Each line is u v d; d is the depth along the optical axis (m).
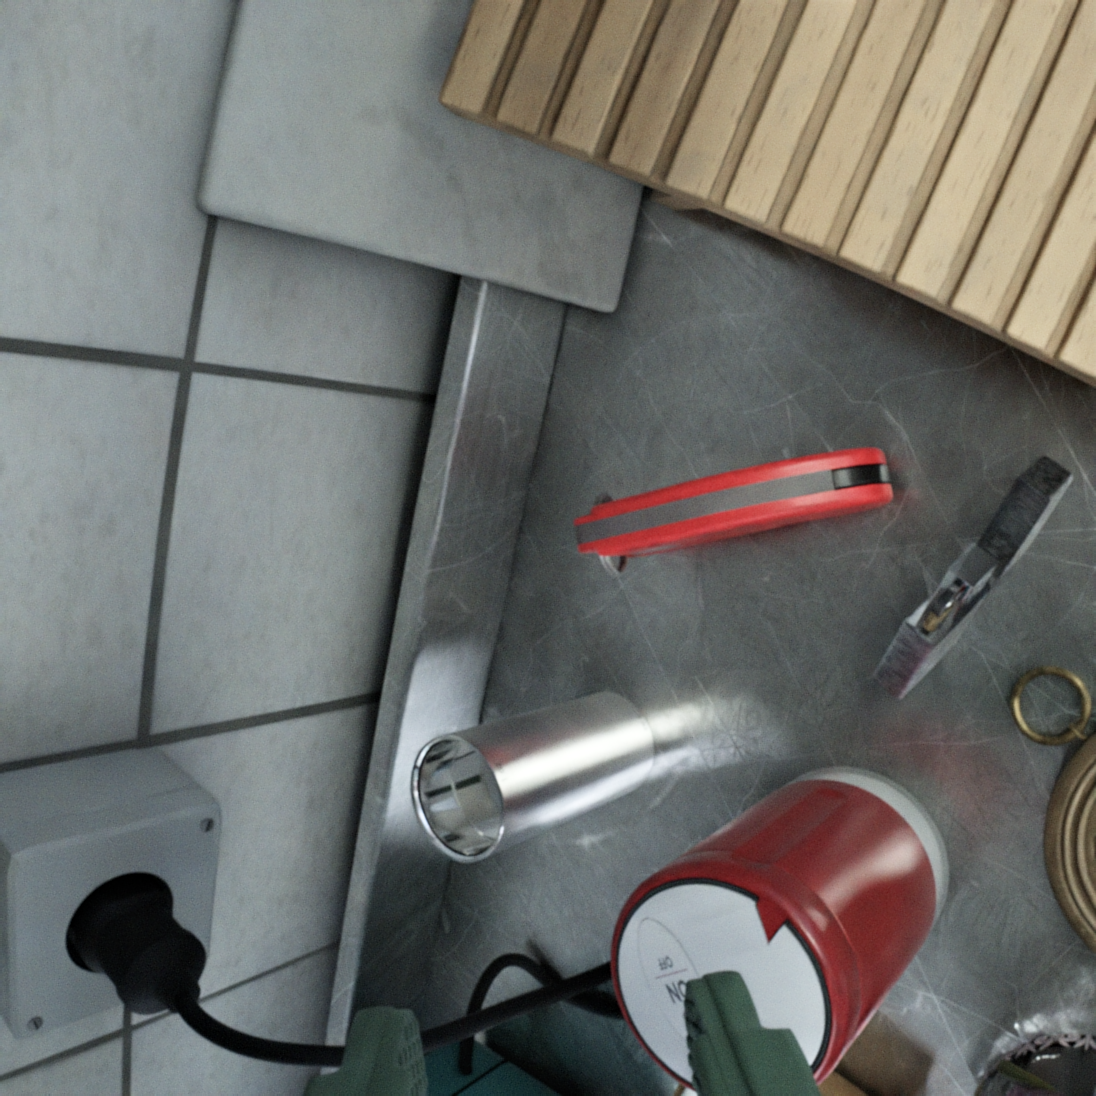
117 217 0.270
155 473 0.309
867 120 0.215
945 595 0.256
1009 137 0.212
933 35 0.206
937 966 0.305
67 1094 0.345
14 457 0.267
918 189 0.221
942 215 0.217
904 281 0.224
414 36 0.300
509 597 0.434
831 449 0.331
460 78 0.231
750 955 0.228
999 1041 0.290
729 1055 0.131
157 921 0.279
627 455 0.389
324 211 0.302
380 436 0.390
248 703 0.373
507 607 0.435
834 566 0.332
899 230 0.224
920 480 0.310
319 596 0.388
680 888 0.241
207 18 0.270
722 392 0.360
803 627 0.340
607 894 0.400
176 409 0.311
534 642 0.425
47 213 0.252
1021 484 0.270
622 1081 0.396
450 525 0.388
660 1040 0.246
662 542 0.319
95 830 0.275
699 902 0.238
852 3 0.207
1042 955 0.282
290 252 0.326
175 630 0.335
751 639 0.354
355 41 0.289
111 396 0.287
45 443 0.274
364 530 0.398
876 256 0.223
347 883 0.457
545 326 0.398
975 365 0.296
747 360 0.352
